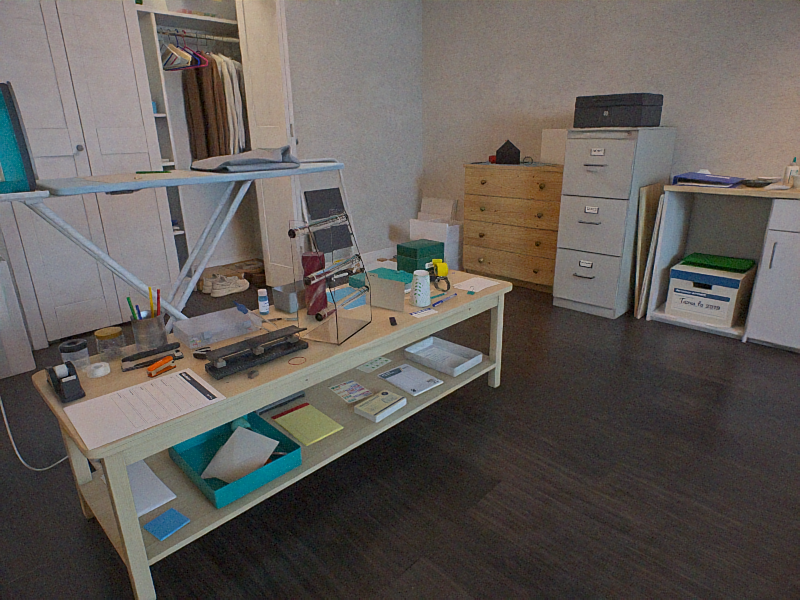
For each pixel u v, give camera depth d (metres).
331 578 1.216
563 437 1.754
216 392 1.173
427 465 1.620
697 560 1.248
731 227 2.807
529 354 2.404
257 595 1.175
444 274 2.053
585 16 3.099
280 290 1.750
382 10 3.654
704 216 2.887
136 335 1.391
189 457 1.481
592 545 1.299
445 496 1.482
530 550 1.287
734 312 2.544
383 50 3.739
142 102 2.695
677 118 2.886
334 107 3.536
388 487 1.523
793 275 2.273
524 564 1.246
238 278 3.580
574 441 1.731
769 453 1.649
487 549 1.292
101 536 1.357
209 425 1.172
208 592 1.185
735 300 2.501
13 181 1.336
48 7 2.332
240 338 1.486
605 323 2.768
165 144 3.217
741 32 2.591
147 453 1.079
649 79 2.937
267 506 1.455
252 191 3.956
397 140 4.033
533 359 2.351
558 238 2.922
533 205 3.174
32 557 1.293
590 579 1.201
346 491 1.510
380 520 1.395
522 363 2.313
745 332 2.479
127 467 1.432
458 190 4.099
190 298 3.315
